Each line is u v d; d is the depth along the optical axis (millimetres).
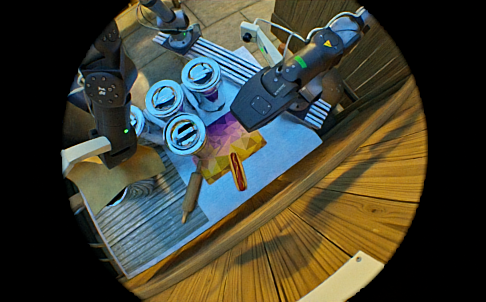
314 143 632
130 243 565
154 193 598
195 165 615
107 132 271
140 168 488
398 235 143
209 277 361
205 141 472
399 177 228
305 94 509
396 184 220
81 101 1356
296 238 293
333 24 313
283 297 179
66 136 932
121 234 570
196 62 503
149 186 559
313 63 294
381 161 319
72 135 999
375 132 508
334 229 243
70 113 1067
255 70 650
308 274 191
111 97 217
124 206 588
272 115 287
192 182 565
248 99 289
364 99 1084
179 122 474
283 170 615
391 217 176
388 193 218
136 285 676
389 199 208
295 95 292
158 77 1576
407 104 483
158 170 525
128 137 319
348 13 284
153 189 591
